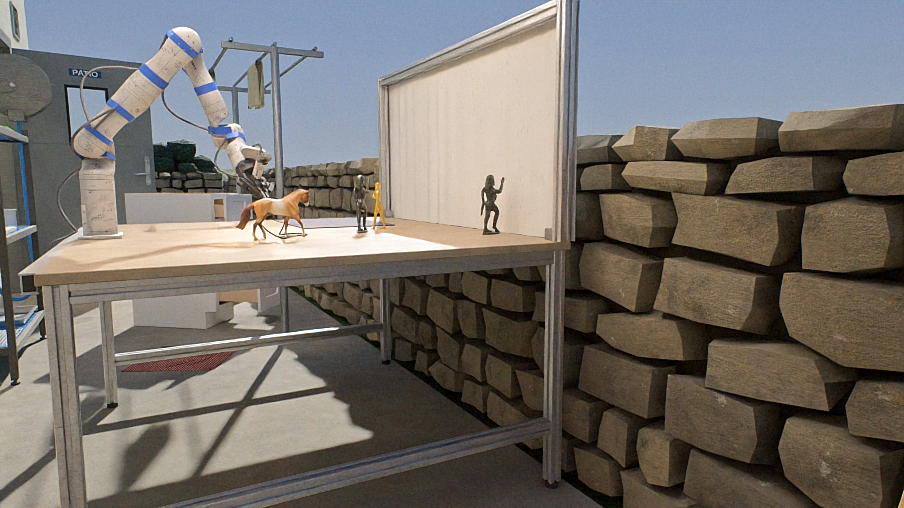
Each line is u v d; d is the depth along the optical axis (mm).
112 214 1844
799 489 1313
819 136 1165
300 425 2286
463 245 1619
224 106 1948
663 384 1583
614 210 1662
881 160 1076
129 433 2225
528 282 2145
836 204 1144
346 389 2681
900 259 1093
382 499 1751
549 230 1749
